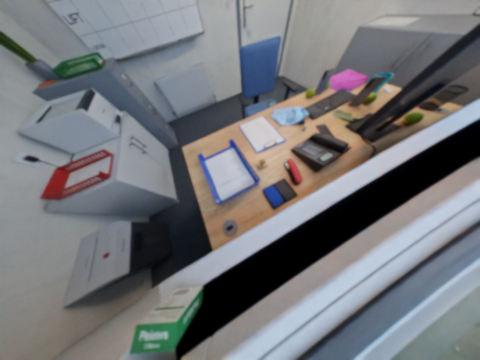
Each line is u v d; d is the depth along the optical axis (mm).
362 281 159
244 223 489
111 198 815
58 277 610
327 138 551
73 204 710
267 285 238
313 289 163
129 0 1151
